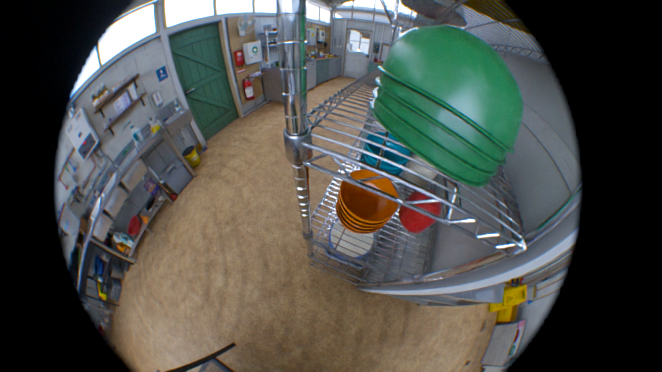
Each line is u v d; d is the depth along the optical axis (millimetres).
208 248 1199
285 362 626
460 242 289
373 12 2373
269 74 2434
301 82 115
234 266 1132
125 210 934
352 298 1015
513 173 141
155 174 1299
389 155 514
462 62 61
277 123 2503
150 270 864
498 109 58
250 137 2259
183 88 1347
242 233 1334
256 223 1407
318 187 1686
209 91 1810
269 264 1179
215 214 1433
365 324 862
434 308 845
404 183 130
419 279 348
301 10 60
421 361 487
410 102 132
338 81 4371
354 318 904
